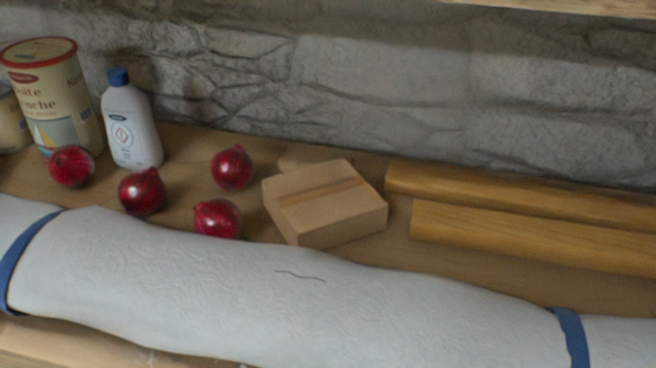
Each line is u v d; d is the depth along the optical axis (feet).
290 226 2.407
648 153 2.925
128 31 3.320
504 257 2.476
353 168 2.779
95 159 3.139
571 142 3.007
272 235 2.592
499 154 3.181
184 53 3.315
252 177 2.854
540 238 2.407
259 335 1.758
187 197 2.838
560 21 2.612
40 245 2.020
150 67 3.453
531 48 2.733
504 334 1.727
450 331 1.720
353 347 1.722
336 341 1.730
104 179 2.970
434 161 3.337
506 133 3.080
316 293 1.821
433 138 3.233
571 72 2.756
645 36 2.552
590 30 2.601
